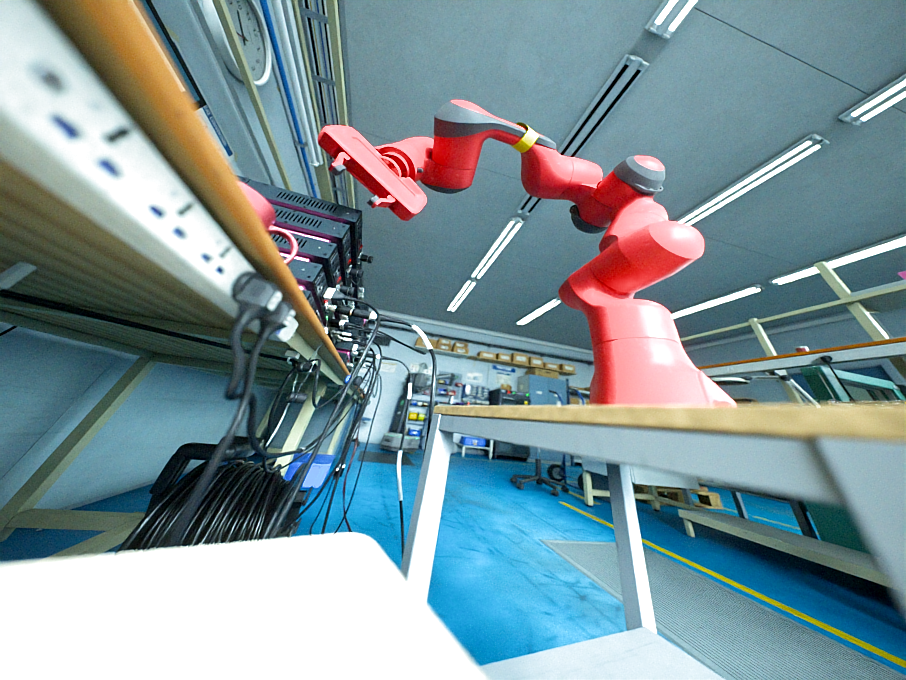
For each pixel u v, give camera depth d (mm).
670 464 140
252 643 90
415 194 500
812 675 579
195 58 846
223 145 1047
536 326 5186
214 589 112
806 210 2169
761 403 3956
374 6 1358
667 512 1918
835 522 1282
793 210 2182
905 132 1604
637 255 393
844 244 2452
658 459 145
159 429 1201
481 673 266
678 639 640
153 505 514
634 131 1765
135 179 120
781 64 1390
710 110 1610
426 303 4750
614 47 1400
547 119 1756
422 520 338
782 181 1967
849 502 92
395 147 474
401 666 88
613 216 604
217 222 184
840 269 2764
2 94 80
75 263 277
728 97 1542
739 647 639
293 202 477
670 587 876
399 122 1880
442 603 672
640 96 1584
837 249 2517
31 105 86
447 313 5076
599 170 610
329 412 2306
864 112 1509
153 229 135
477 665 510
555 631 623
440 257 3370
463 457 3687
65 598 99
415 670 87
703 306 3703
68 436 763
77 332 678
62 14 88
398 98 1739
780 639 684
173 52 637
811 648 665
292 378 987
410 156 483
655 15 1258
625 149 1879
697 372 308
